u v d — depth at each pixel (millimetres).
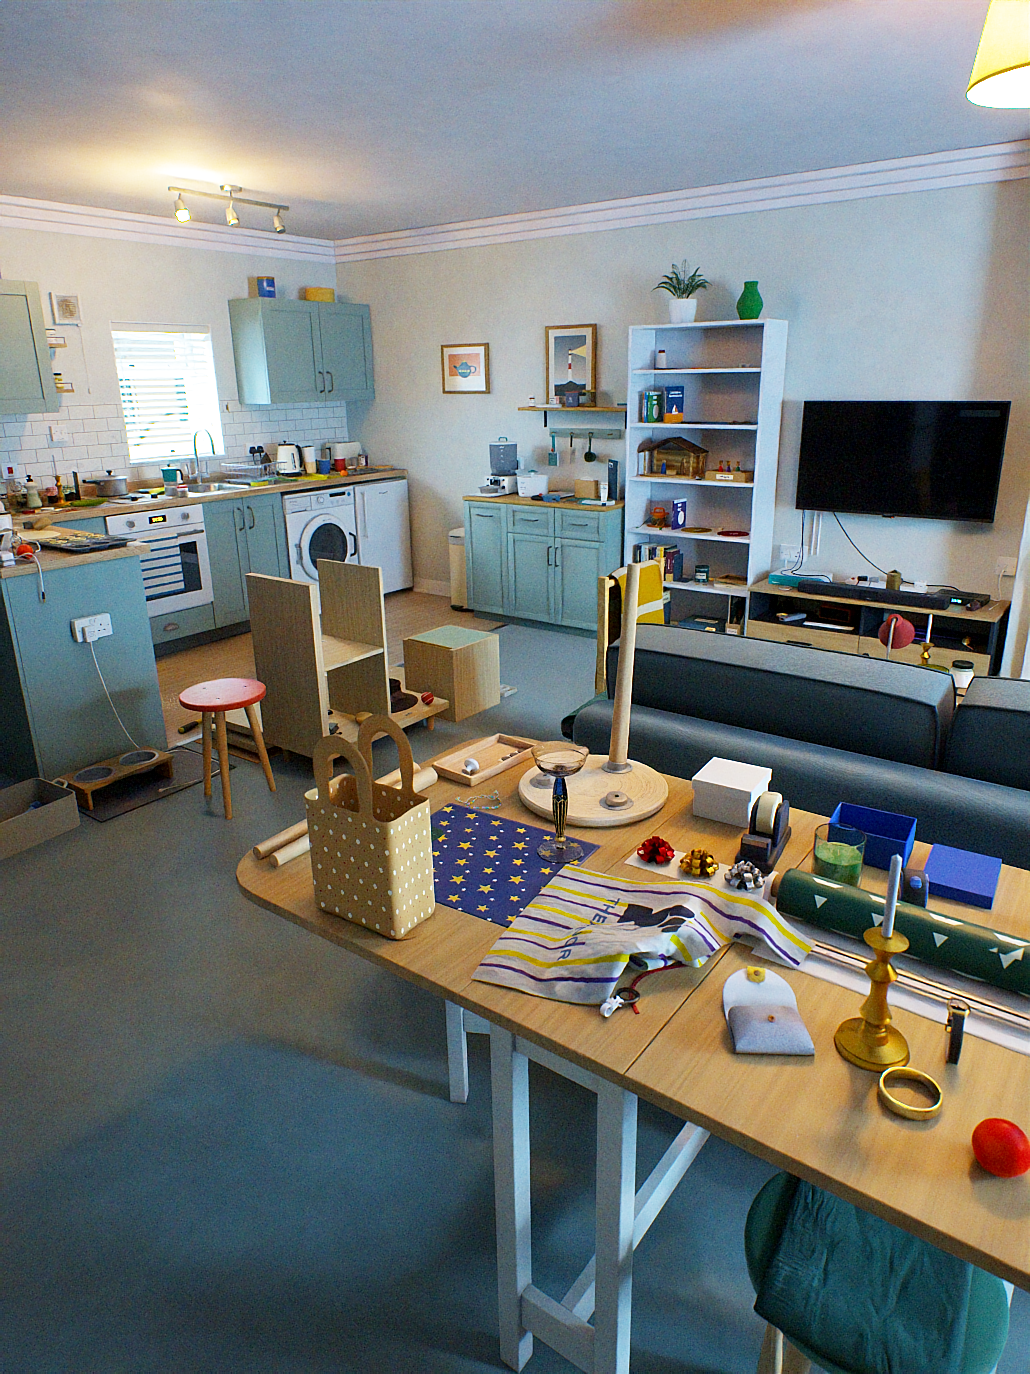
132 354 5467
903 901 1372
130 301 5343
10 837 3083
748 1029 1116
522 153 3962
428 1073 2096
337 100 3165
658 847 1543
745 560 5202
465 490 6334
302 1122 1964
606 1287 1271
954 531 4523
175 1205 1771
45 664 3481
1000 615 4204
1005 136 3813
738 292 4849
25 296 4575
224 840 3177
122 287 5290
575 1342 1361
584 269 5350
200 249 5644
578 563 5388
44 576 3419
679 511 5236
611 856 1576
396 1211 1750
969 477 4304
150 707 3882
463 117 3399
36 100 3108
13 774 3690
